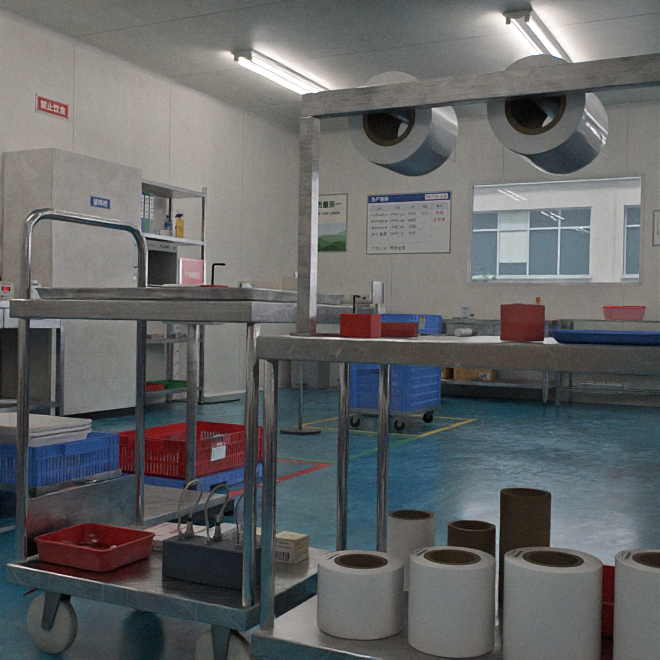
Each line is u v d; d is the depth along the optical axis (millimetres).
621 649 1283
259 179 8777
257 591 1698
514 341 1374
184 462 3579
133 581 1748
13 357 5803
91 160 5945
